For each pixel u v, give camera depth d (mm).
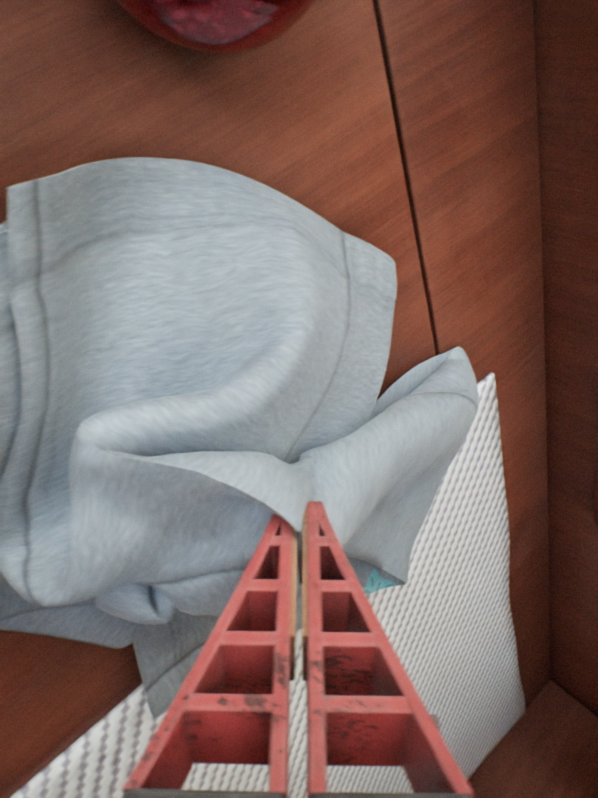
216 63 166
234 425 154
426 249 249
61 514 166
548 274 312
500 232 275
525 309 314
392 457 201
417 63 209
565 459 392
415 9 200
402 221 234
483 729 542
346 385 204
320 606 132
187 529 161
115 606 176
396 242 236
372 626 127
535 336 331
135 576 164
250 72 173
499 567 418
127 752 251
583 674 564
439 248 253
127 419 144
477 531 374
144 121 160
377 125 209
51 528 164
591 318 307
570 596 495
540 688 615
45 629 201
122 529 149
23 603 187
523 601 482
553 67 244
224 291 163
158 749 104
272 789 98
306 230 180
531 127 260
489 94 237
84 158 155
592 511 403
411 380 271
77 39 143
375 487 193
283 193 196
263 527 168
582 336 319
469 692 480
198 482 143
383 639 124
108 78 151
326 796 98
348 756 119
